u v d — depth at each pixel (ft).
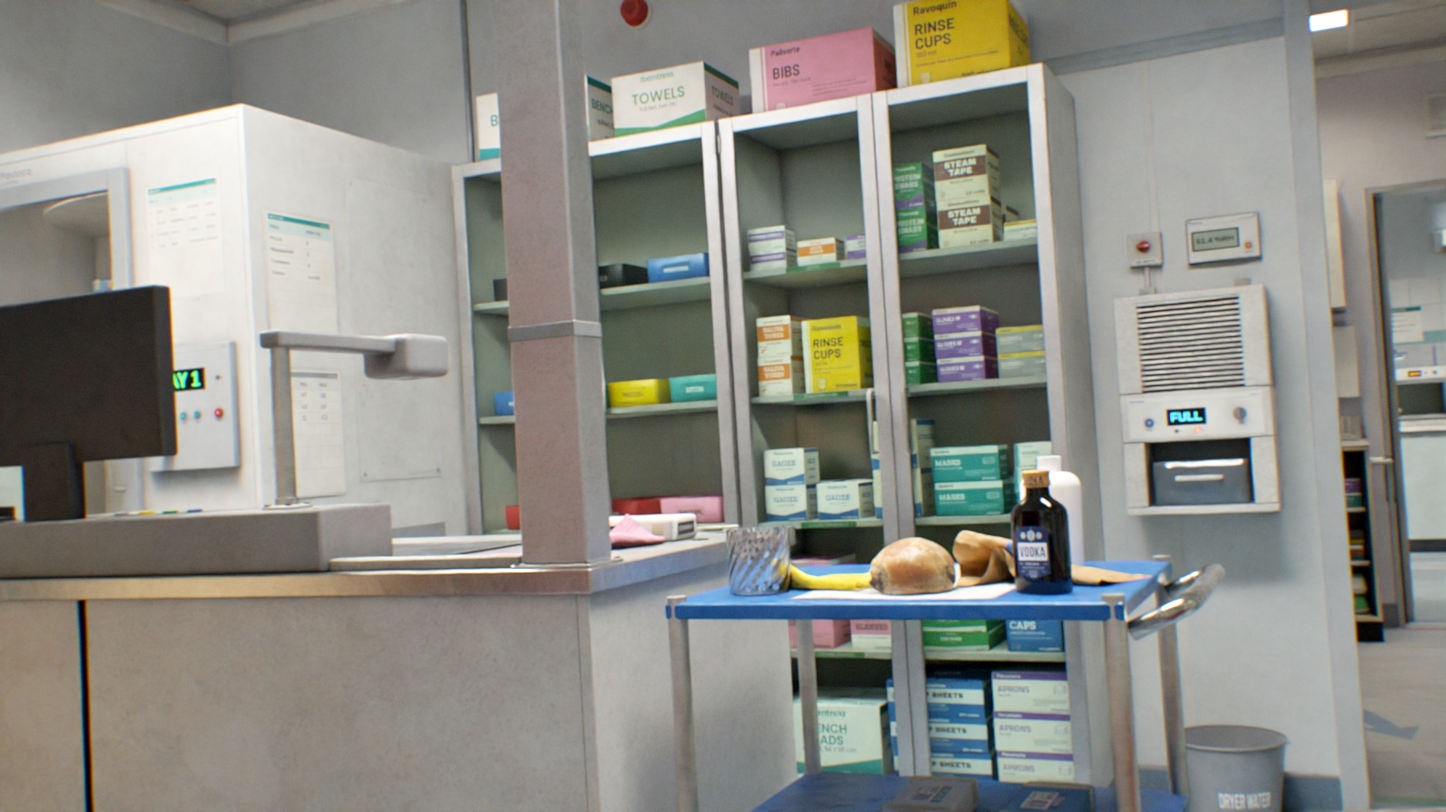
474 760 5.435
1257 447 10.749
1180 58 11.753
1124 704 4.580
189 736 6.100
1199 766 10.703
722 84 12.935
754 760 6.508
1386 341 21.386
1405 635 19.990
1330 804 11.215
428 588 5.498
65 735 6.439
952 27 11.444
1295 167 11.334
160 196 11.505
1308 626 11.295
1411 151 20.777
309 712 5.804
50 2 14.255
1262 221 11.462
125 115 15.021
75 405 6.519
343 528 5.925
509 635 5.367
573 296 5.272
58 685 6.462
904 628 11.357
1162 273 11.805
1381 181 20.949
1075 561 5.667
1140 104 11.893
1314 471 11.280
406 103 15.354
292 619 5.848
